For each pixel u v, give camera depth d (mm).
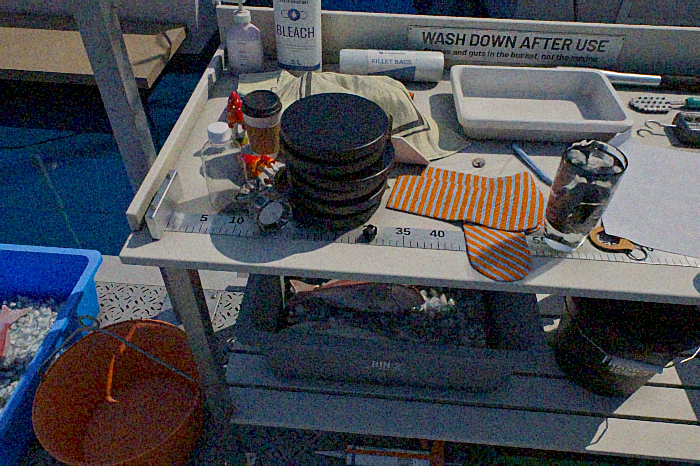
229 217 807
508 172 903
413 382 1220
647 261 758
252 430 1483
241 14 1041
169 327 1443
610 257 762
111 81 1150
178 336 1437
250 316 1122
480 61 1140
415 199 838
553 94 1077
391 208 831
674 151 952
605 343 1108
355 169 715
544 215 801
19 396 1305
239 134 945
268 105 843
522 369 1293
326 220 774
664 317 1245
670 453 1153
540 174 892
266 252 758
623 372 1145
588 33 1085
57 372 1355
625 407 1227
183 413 1506
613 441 1169
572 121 919
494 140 971
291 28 1041
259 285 1190
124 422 1485
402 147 868
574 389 1257
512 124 923
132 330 1459
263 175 884
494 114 1029
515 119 921
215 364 1036
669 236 795
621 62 1122
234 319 1749
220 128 741
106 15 1066
